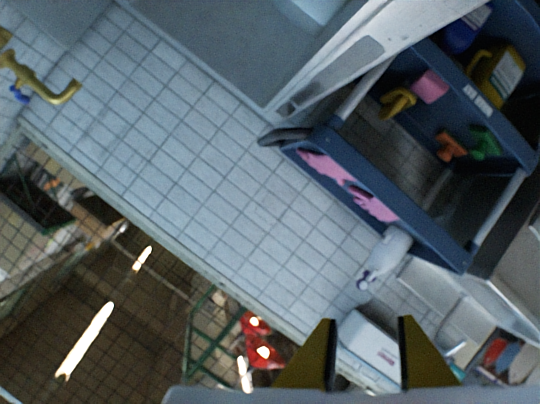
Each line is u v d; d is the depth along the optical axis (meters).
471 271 1.011
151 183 1.188
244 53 1.087
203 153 1.200
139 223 1.229
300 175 1.241
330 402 0.079
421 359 0.110
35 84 0.804
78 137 1.148
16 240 1.272
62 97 0.815
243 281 1.247
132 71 1.152
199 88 1.182
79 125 1.146
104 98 1.149
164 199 1.196
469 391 0.073
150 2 1.043
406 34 0.372
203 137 1.196
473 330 1.354
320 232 1.264
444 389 0.097
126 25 1.137
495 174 1.039
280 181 1.235
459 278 1.218
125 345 4.979
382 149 1.268
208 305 3.883
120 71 1.148
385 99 1.136
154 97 1.167
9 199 1.238
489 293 1.235
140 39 1.147
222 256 1.232
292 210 1.247
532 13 0.860
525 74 1.104
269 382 7.431
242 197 1.225
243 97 1.125
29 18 0.810
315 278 1.275
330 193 1.215
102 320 2.856
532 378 3.257
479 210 1.184
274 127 1.219
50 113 1.131
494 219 0.898
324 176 1.205
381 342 1.189
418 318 1.336
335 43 0.493
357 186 1.073
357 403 0.077
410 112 1.193
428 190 1.300
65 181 1.297
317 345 0.125
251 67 1.093
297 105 0.843
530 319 0.968
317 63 0.587
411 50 0.906
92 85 1.141
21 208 1.254
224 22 1.071
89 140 1.153
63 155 1.144
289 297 1.270
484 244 1.064
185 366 2.307
